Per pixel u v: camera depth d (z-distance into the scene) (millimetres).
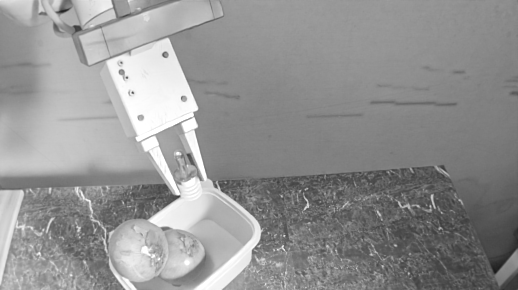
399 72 755
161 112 402
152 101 398
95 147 810
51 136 778
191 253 523
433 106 822
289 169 908
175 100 409
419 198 676
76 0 381
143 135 411
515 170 1009
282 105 783
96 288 541
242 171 898
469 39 715
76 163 835
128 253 455
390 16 672
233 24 659
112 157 833
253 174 908
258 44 689
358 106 803
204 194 598
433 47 722
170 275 516
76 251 581
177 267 514
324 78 750
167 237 534
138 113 391
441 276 572
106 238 602
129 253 454
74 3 387
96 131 781
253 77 734
